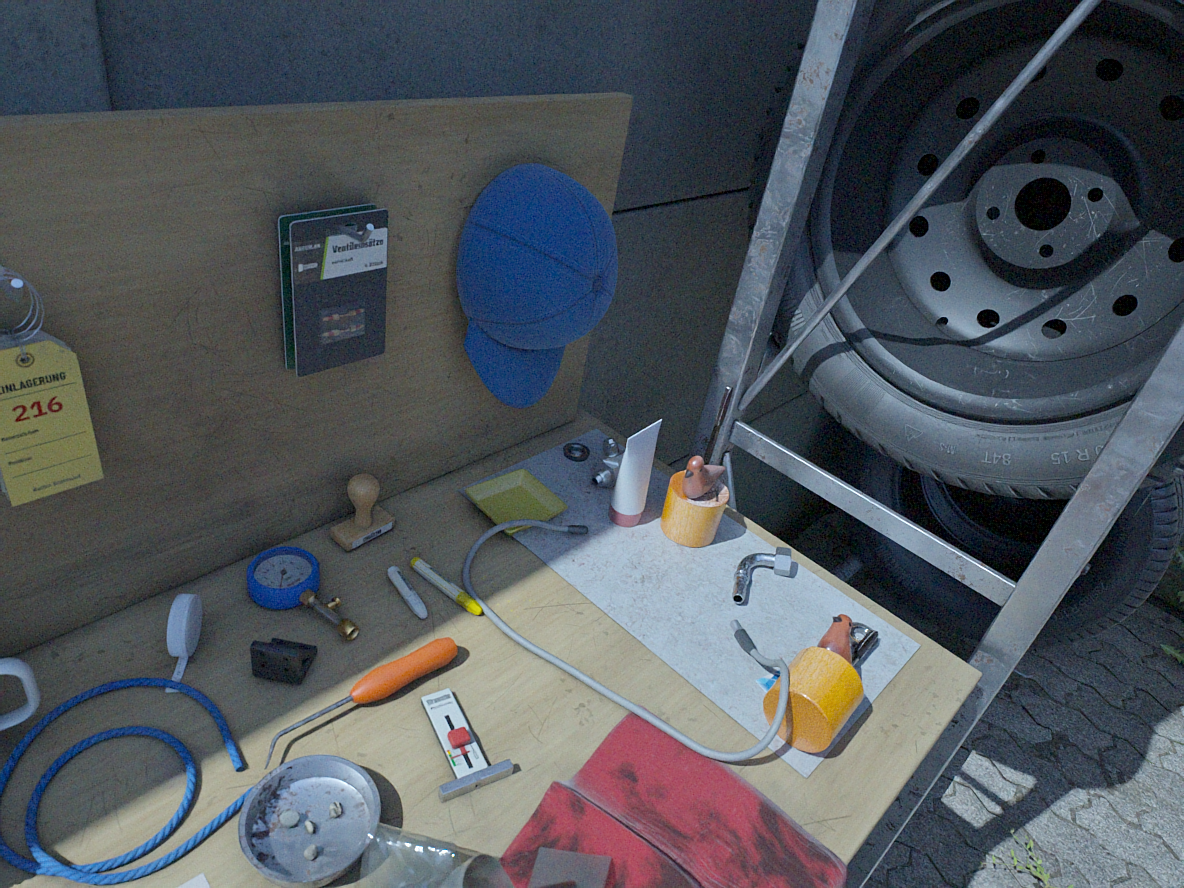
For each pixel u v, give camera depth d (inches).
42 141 19.36
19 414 20.82
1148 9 25.82
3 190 19.28
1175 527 60.85
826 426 84.52
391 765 24.68
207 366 25.61
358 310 27.55
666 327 51.07
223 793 23.09
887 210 37.57
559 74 34.32
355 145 25.53
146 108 23.50
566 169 32.98
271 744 24.01
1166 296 31.40
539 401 39.65
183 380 25.24
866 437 36.32
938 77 33.33
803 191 32.81
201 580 29.54
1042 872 60.59
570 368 40.17
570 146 32.49
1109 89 31.33
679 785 25.64
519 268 29.19
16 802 21.89
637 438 33.68
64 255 20.98
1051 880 61.49
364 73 27.90
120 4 21.75
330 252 25.72
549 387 36.26
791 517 91.68
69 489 24.26
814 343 36.59
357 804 23.35
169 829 21.78
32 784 22.37
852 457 76.69
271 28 24.92
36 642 26.00
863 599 34.62
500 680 28.01
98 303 22.21
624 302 46.31
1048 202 40.24
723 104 43.79
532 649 29.11
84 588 26.32
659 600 32.48
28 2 19.74
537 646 29.21
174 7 22.72
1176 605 91.91
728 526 37.24
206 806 22.69
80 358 22.59
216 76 24.46
